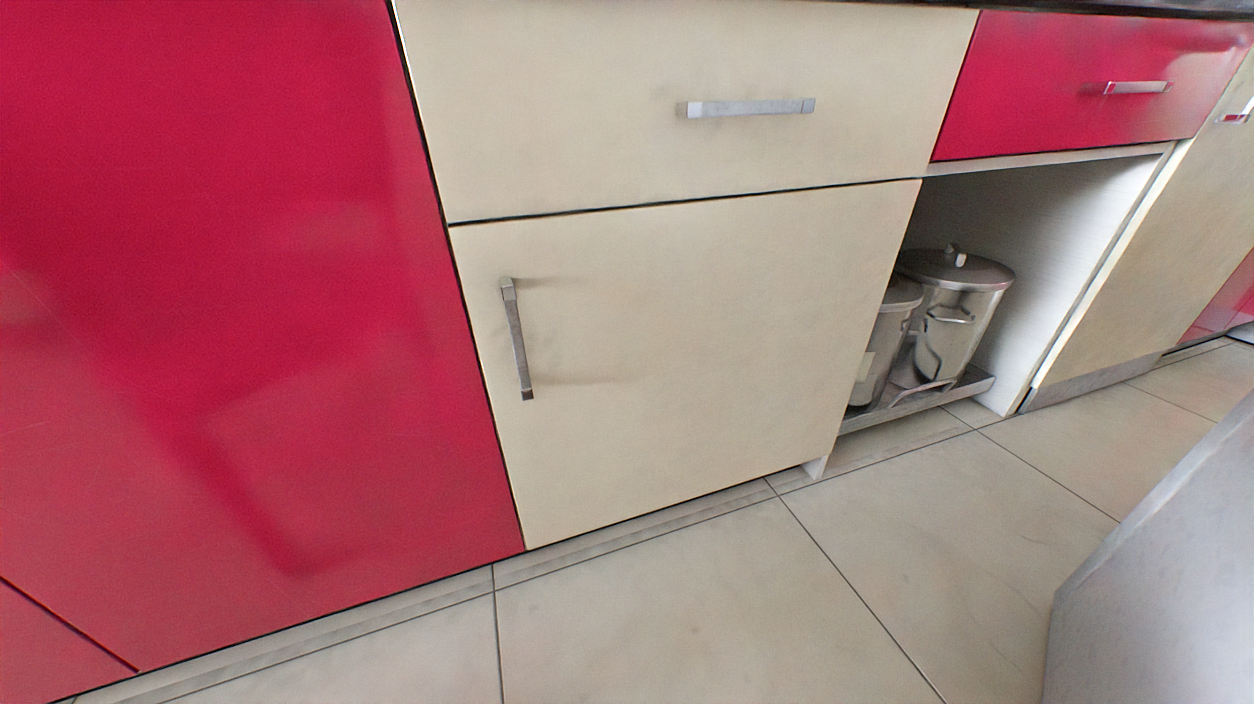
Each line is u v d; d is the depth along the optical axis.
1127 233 0.845
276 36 0.308
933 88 0.516
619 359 0.562
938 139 0.559
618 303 0.519
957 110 0.544
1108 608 0.542
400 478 0.540
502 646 0.671
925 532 0.830
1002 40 0.514
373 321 0.432
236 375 0.414
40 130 0.293
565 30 0.364
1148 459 0.981
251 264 0.373
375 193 0.377
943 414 1.126
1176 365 1.303
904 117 0.522
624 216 0.465
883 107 0.506
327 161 0.354
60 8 0.270
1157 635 0.438
